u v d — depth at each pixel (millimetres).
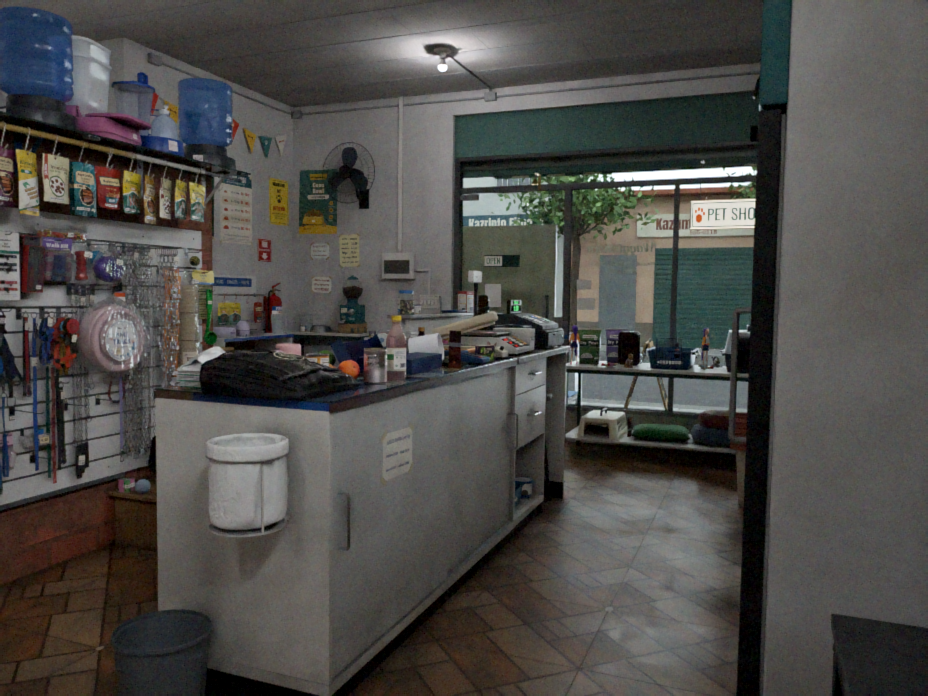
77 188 3071
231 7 4654
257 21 4887
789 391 1282
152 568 3272
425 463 2608
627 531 3884
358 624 2203
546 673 2403
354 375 2408
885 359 1226
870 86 1212
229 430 2129
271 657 2118
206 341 3859
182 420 2191
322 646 2051
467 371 2928
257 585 2122
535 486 4085
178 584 2231
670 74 5827
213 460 1867
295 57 5617
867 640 1027
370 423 2226
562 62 5641
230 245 6354
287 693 2141
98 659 2455
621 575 3264
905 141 1198
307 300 7175
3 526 3060
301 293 7196
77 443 3287
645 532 3871
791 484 1289
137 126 3369
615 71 5856
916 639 1032
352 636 2172
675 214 5918
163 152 3474
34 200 2897
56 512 3291
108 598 2945
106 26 5008
